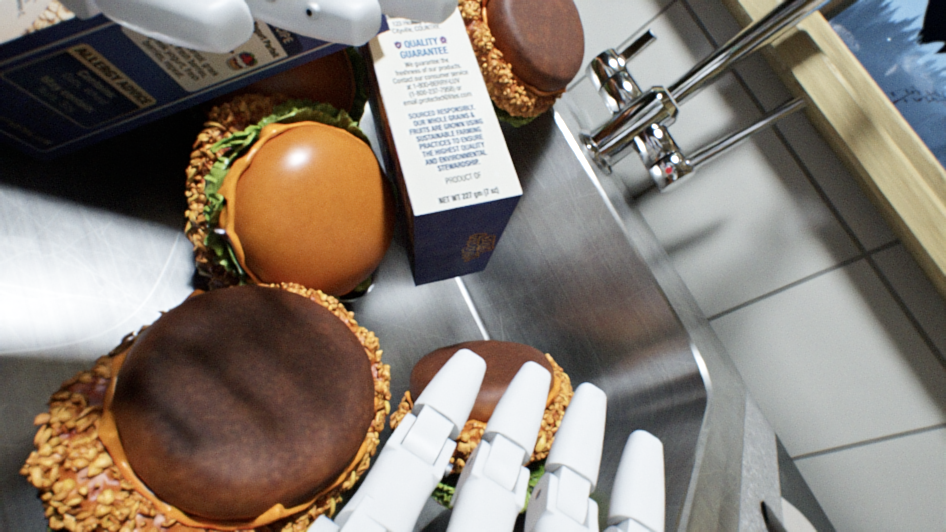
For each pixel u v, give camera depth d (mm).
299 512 161
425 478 90
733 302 424
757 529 248
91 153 246
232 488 136
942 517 356
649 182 457
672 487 212
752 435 345
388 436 297
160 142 280
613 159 406
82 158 241
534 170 404
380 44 246
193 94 224
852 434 383
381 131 304
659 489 118
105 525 123
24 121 202
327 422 169
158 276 240
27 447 173
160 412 135
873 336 369
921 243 323
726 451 269
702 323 405
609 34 465
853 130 338
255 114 234
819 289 387
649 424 310
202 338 158
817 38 436
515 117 358
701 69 358
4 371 178
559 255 397
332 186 221
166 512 133
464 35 257
